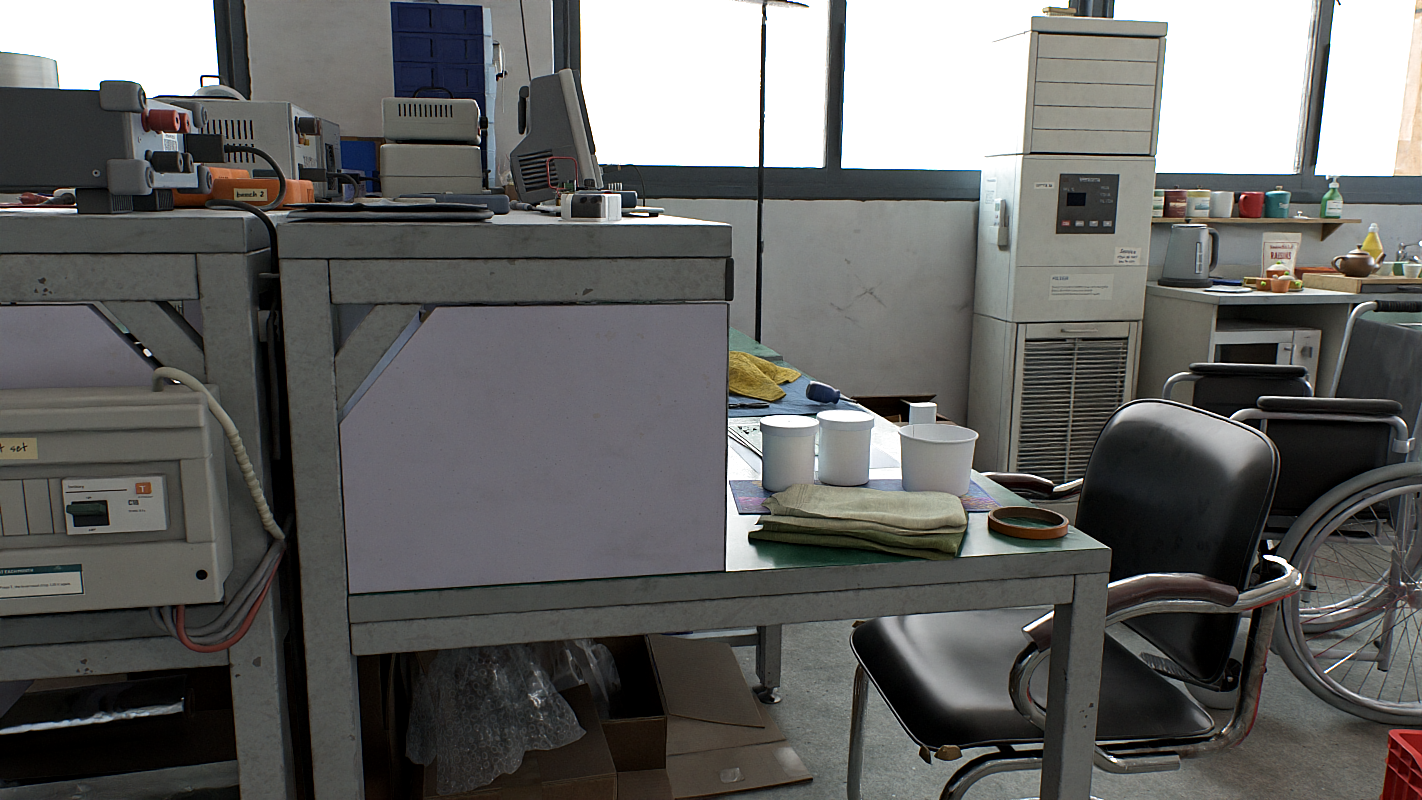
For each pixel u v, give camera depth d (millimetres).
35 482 824
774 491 1293
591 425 972
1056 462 3714
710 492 1007
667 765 2153
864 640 1811
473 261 922
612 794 1313
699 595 1022
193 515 847
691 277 962
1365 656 2388
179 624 886
